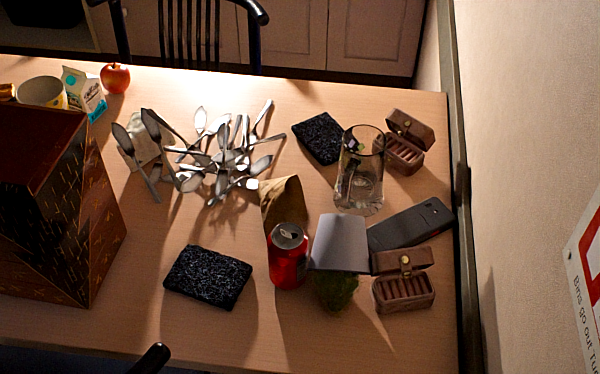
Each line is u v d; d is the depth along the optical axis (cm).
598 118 53.3
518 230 74.8
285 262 93.5
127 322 96.0
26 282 94.2
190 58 161.8
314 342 93.8
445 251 105.5
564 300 57.3
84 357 120.4
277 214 104.8
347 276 93.4
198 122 127.4
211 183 116.0
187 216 110.5
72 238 88.2
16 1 243.3
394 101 132.4
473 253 98.4
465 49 125.9
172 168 115.1
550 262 62.2
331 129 124.1
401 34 220.8
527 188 72.7
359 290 100.1
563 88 63.2
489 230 90.0
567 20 63.9
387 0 211.0
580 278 53.0
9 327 95.3
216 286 98.7
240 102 132.0
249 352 92.6
